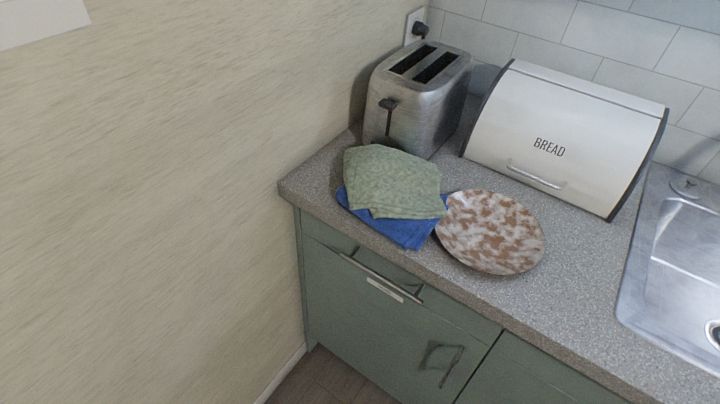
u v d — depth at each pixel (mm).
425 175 780
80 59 421
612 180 773
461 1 1009
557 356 634
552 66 972
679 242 915
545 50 961
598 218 813
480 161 904
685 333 826
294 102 763
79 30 408
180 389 881
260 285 976
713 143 871
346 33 805
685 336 822
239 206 764
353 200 738
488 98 877
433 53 883
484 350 814
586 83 871
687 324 842
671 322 843
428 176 780
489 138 870
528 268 691
